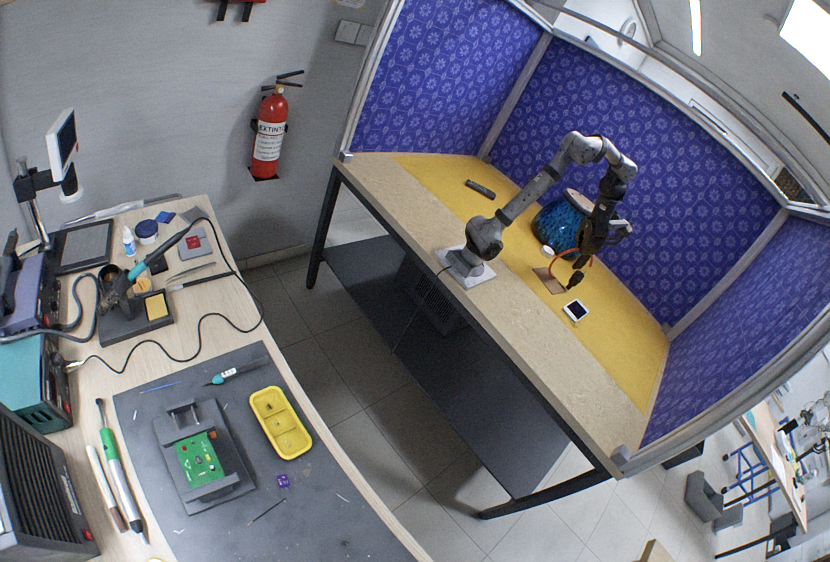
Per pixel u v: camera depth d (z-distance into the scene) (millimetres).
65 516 164
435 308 1415
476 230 869
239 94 892
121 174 761
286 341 1369
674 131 1019
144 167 817
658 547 479
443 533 1038
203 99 812
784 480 851
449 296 936
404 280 1511
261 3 681
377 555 363
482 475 1271
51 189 564
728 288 975
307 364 1338
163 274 523
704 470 1744
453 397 1230
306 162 1329
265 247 1532
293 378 513
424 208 1107
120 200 817
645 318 1260
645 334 1161
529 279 1058
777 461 940
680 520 1354
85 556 155
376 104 1092
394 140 1294
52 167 275
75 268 410
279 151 1090
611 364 926
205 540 284
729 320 779
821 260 390
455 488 1191
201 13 584
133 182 818
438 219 1092
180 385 412
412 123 1278
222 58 750
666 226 1173
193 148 916
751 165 793
